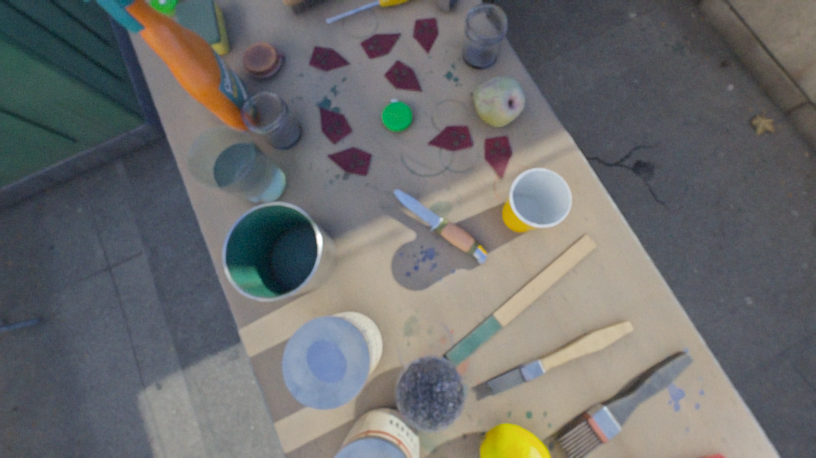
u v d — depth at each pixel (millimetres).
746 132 1320
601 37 1423
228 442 1133
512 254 484
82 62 1090
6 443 1147
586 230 489
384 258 487
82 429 1151
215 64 438
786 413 1113
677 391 442
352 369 363
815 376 1134
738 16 1334
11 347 1213
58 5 1102
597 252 482
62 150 1209
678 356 439
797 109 1292
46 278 1262
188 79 413
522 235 490
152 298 1238
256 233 440
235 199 511
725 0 1356
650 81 1375
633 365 450
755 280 1203
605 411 423
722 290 1199
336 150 524
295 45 565
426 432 407
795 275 1204
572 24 1439
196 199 512
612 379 447
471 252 473
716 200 1267
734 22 1346
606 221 491
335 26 571
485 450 390
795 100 1283
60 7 1110
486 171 511
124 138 1287
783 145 1306
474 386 449
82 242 1288
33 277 1264
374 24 570
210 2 548
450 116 532
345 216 502
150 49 570
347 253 490
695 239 1238
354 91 545
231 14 581
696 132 1325
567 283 474
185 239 1282
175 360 1191
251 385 1168
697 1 1438
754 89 1358
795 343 1156
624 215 1263
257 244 452
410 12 573
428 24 566
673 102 1354
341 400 355
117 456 1131
